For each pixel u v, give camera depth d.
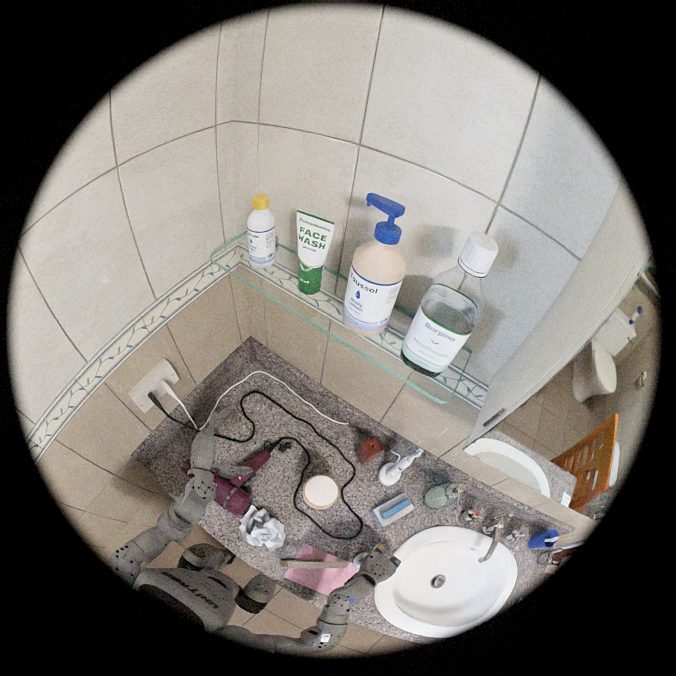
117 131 0.262
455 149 0.294
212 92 0.357
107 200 0.325
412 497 0.764
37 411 0.315
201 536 1.208
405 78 0.257
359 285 0.394
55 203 0.235
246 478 0.721
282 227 0.561
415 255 0.435
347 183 0.419
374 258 0.368
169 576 0.367
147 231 0.436
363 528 0.697
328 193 0.450
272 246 0.510
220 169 0.500
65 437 0.402
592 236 0.240
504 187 0.290
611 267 0.178
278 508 0.711
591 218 0.228
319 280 0.491
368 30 0.219
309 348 0.787
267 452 0.786
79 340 0.390
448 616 0.545
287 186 0.486
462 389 0.548
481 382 0.509
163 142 0.352
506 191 0.289
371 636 0.896
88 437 0.476
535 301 0.351
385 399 0.732
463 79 0.219
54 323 0.322
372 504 0.745
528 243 0.311
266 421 0.872
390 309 0.431
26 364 0.276
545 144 0.215
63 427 0.394
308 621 0.957
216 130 0.430
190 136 0.390
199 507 0.431
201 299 0.669
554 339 0.276
